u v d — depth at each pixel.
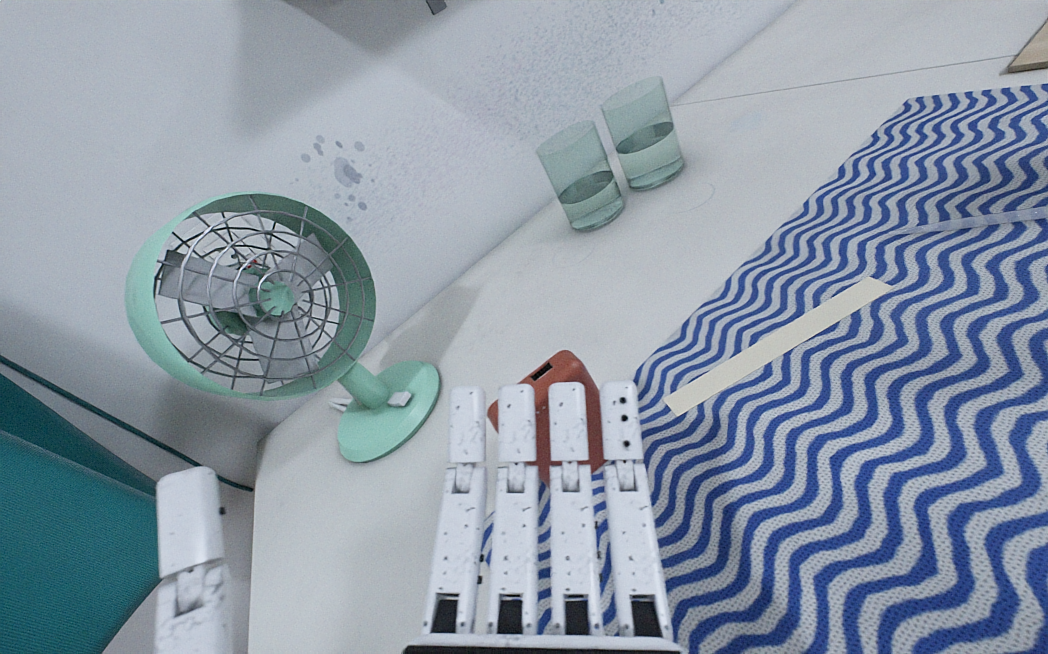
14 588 0.308
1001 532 0.163
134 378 0.442
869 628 0.161
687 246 0.390
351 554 0.314
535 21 0.539
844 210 0.326
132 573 0.349
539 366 0.224
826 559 0.182
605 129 0.648
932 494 0.181
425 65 0.489
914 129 0.356
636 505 0.138
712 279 0.343
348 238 0.362
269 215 0.357
